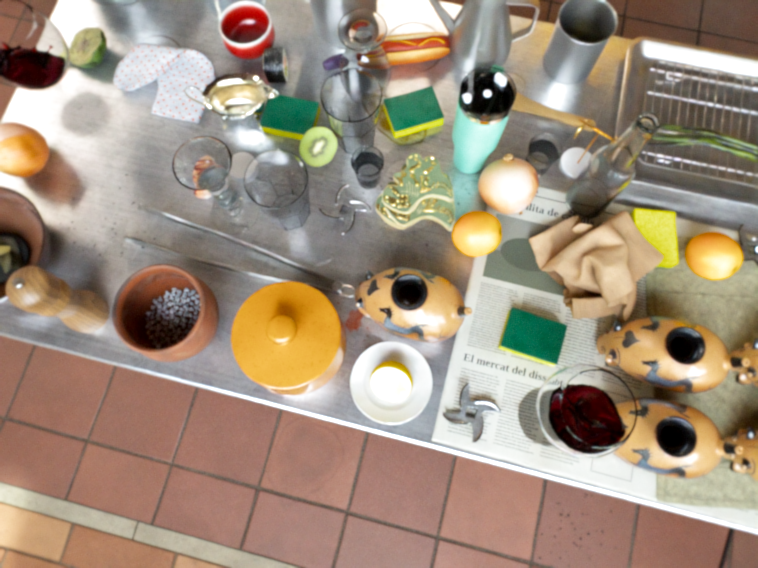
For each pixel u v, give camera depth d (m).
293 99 0.900
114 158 0.902
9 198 0.836
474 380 0.805
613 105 0.917
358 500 1.593
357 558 1.554
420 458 1.620
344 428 1.644
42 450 1.638
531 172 0.809
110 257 0.859
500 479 1.603
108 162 0.901
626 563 1.543
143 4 0.978
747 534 1.559
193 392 1.676
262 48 0.909
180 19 0.969
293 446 1.633
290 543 1.566
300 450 1.629
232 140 0.908
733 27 1.982
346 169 0.893
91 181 0.892
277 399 0.802
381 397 0.782
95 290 0.846
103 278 0.851
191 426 1.651
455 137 0.803
